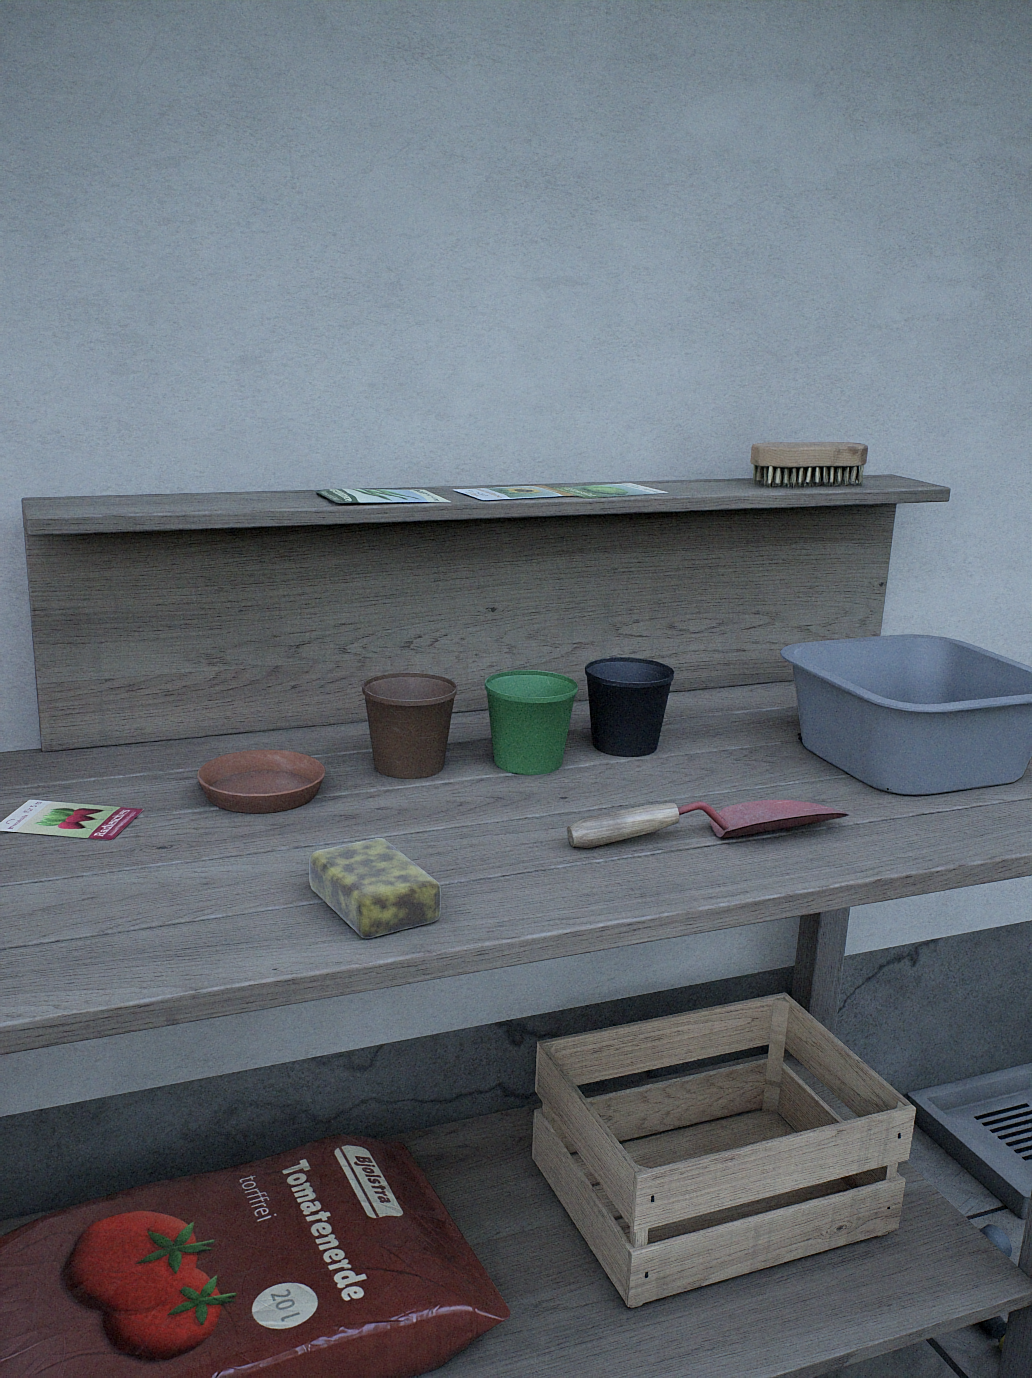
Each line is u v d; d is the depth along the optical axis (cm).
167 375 151.1
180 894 120.8
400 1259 153.4
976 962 231.7
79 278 144.6
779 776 155.4
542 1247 168.7
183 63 142.3
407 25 149.9
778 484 175.4
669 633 182.6
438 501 153.6
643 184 166.2
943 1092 234.8
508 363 166.3
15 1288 149.9
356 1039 187.3
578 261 165.9
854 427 189.0
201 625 157.1
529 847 133.5
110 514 139.0
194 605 156.1
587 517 172.5
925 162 180.7
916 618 203.7
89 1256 152.1
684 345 174.9
